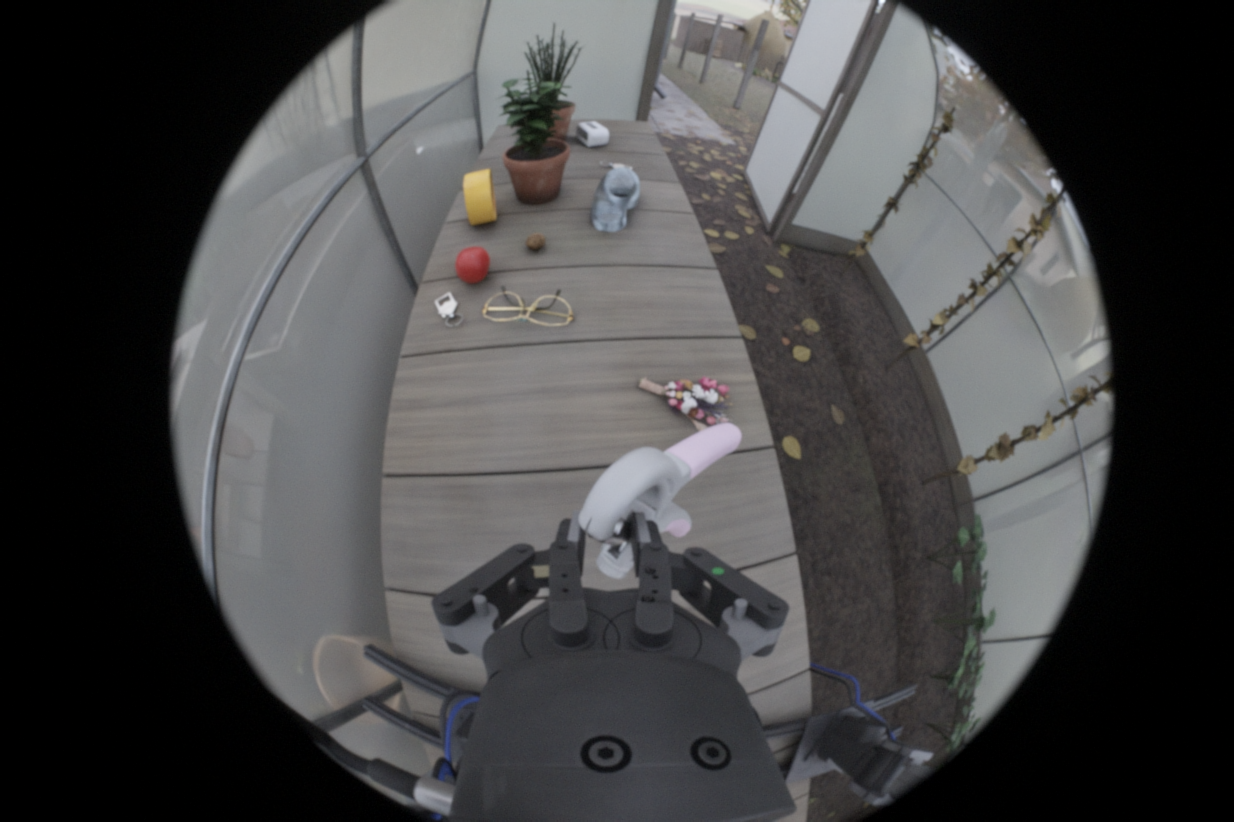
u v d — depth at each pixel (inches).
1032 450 29.57
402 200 22.31
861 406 54.83
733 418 18.53
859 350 58.08
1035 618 17.26
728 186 83.32
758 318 60.68
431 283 19.69
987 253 35.74
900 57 22.17
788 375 56.05
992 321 38.68
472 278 18.71
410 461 14.72
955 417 50.89
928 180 44.59
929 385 58.22
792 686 12.18
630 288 21.52
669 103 121.81
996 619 28.08
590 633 3.51
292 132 5.26
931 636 33.74
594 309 20.36
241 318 6.41
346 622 11.48
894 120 37.23
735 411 18.74
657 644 3.30
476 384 17.15
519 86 33.93
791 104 53.98
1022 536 28.47
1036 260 23.27
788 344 59.18
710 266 23.70
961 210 38.68
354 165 12.94
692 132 102.25
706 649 3.31
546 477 15.71
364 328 19.17
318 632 8.55
